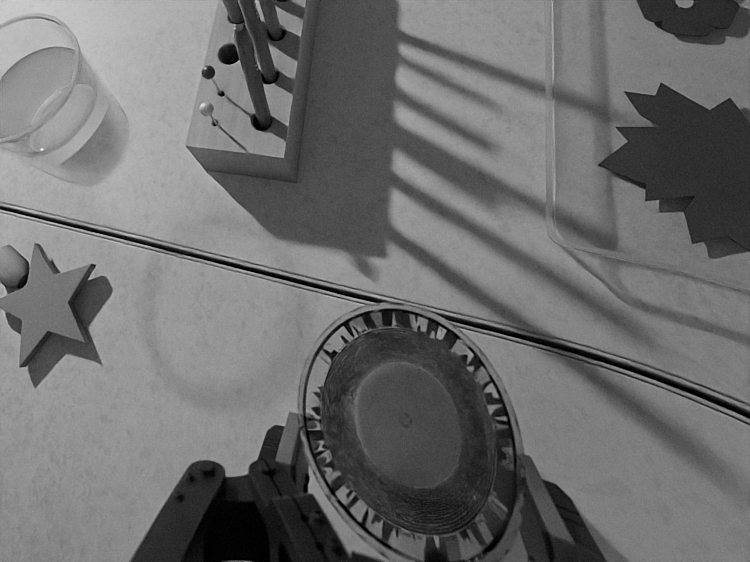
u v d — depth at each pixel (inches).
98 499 11.98
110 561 11.46
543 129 13.27
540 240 12.17
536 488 7.68
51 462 12.54
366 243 13.06
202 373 12.63
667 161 12.13
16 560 11.91
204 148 13.51
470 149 13.48
